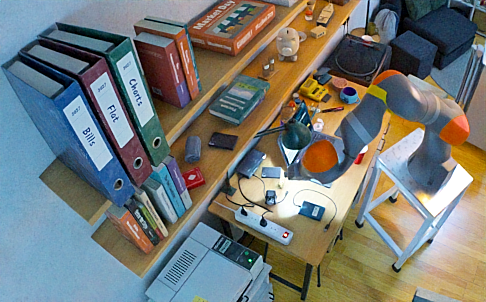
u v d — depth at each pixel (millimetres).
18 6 606
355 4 1883
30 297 901
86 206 751
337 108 2016
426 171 1566
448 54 3142
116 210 877
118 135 659
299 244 1525
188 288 1412
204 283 1422
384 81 1196
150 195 1015
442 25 3241
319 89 2119
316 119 2001
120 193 723
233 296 1372
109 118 623
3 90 656
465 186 1562
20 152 755
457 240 2113
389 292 1980
